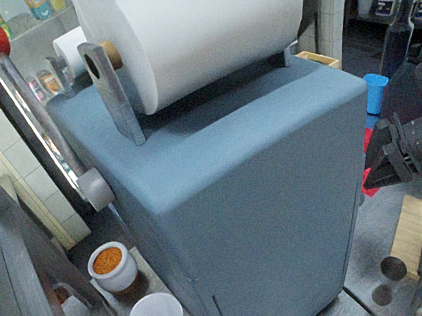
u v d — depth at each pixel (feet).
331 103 0.722
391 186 2.083
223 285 0.985
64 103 1.082
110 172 0.790
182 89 0.644
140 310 1.786
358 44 8.669
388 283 1.532
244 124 0.718
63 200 5.841
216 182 0.692
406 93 1.972
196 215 0.725
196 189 0.677
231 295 1.053
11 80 0.843
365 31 9.082
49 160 5.205
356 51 8.434
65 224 6.224
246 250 0.935
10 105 4.096
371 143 1.598
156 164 0.715
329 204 1.043
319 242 1.184
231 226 0.824
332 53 6.704
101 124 0.889
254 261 1.000
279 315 1.416
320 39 6.507
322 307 1.724
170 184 0.669
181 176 0.673
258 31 0.589
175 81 0.599
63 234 6.347
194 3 0.487
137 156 0.750
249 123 0.716
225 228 0.815
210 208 0.736
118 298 2.159
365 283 1.808
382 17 8.040
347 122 0.802
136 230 1.228
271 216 0.896
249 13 0.543
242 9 0.531
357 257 1.895
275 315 1.388
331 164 0.896
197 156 0.694
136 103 0.737
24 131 4.541
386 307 1.711
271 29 0.601
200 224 0.753
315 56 6.082
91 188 0.961
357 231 1.978
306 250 1.162
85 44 0.575
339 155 0.888
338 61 5.752
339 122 0.783
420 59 1.784
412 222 1.847
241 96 0.787
